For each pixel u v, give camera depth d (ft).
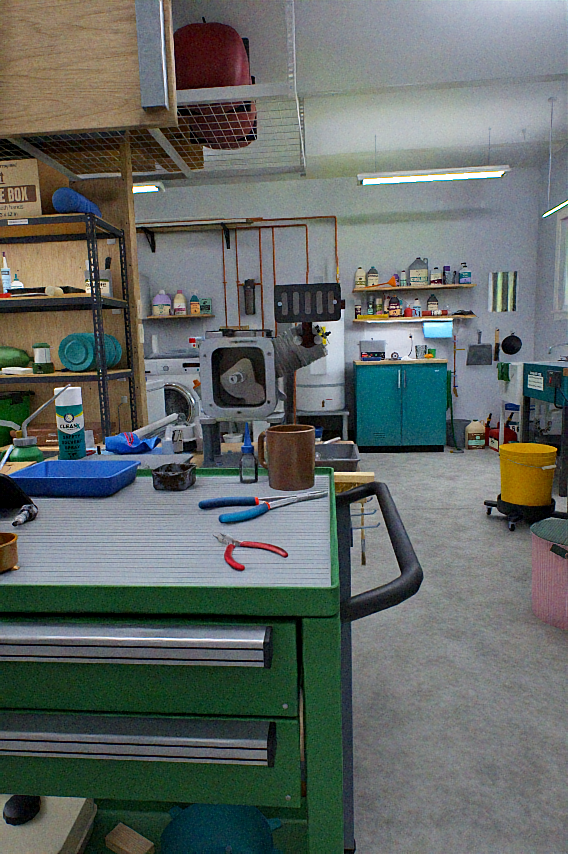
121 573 1.830
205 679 1.648
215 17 9.078
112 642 1.562
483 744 4.746
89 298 9.460
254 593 1.594
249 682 1.637
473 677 5.692
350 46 10.091
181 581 1.750
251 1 8.687
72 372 10.190
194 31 8.477
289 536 2.135
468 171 14.122
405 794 4.246
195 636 1.560
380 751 4.701
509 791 4.245
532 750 4.659
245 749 1.573
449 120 13.623
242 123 9.996
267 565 1.859
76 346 9.740
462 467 15.097
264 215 18.406
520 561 8.615
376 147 15.350
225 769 1.687
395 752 4.684
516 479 10.015
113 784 1.729
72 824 3.115
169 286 19.025
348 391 19.015
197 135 10.607
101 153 11.089
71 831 3.082
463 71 11.160
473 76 11.385
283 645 1.610
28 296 10.055
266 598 1.593
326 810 1.677
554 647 6.197
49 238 10.845
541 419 17.719
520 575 8.106
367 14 9.125
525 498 9.983
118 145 10.943
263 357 4.322
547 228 16.964
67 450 4.280
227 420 4.130
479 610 7.096
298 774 1.668
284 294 3.676
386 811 4.098
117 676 1.672
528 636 6.442
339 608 1.609
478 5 8.972
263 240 18.527
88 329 11.132
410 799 4.199
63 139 10.272
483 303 18.202
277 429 2.980
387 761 4.587
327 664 1.606
